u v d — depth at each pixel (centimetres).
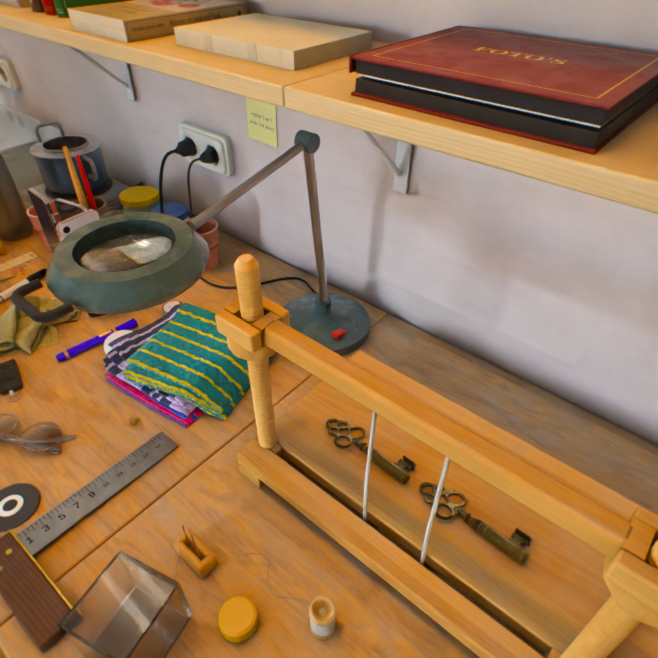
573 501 36.4
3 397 78.4
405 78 45.8
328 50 59.9
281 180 97.0
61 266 50.3
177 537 56.3
